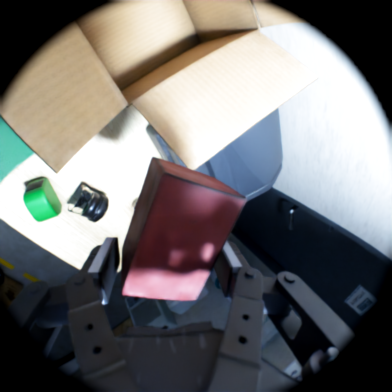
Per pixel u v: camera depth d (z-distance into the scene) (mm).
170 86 205
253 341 53
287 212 811
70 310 64
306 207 560
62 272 1459
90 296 72
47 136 134
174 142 190
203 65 210
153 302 1809
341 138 328
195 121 194
